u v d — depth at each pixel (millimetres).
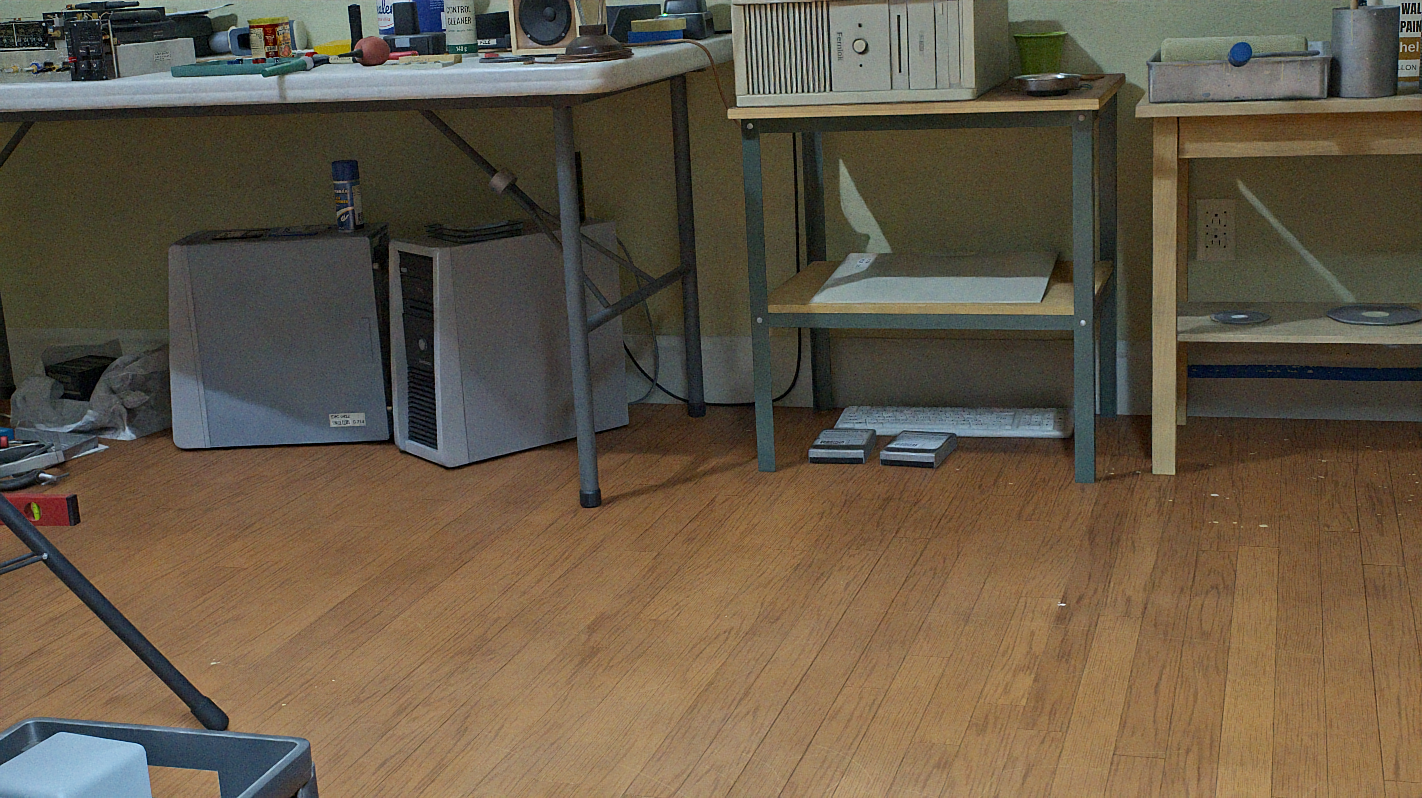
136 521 3134
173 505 3215
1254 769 1992
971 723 2148
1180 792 1950
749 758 2090
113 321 4111
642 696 2280
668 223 3652
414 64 2929
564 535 2926
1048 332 3474
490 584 2718
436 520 3043
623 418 3545
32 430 3669
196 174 3954
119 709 2333
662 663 2381
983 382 3519
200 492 3286
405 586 2730
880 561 2721
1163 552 2690
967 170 3445
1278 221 3297
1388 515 2796
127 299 4086
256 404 3536
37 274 4143
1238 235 3324
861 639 2424
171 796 2077
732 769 2065
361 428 3536
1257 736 2072
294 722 2262
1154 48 3290
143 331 4085
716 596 2614
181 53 3319
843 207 3535
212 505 3202
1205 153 2927
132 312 4090
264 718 2279
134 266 4059
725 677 2324
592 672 2365
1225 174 3305
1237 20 3235
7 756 1422
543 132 3686
